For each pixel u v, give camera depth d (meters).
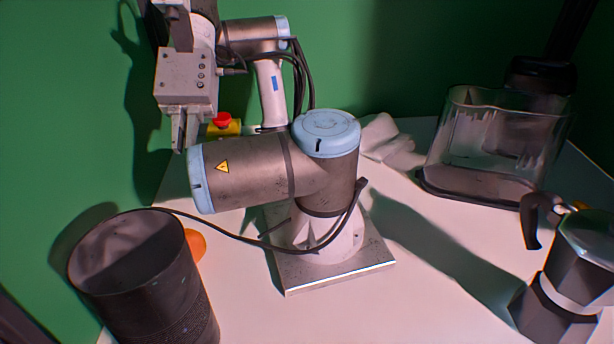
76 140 0.439
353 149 0.426
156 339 0.343
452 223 0.605
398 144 0.756
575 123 0.764
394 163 0.738
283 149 0.422
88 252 0.344
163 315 0.328
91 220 0.461
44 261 0.374
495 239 0.577
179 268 0.324
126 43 0.591
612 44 0.671
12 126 0.342
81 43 0.463
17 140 0.347
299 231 0.510
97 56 0.499
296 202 0.504
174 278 0.320
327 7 0.704
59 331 0.391
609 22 0.675
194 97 0.460
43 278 0.371
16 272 0.337
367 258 0.530
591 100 0.722
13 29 0.352
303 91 0.624
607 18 0.679
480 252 0.557
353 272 0.512
